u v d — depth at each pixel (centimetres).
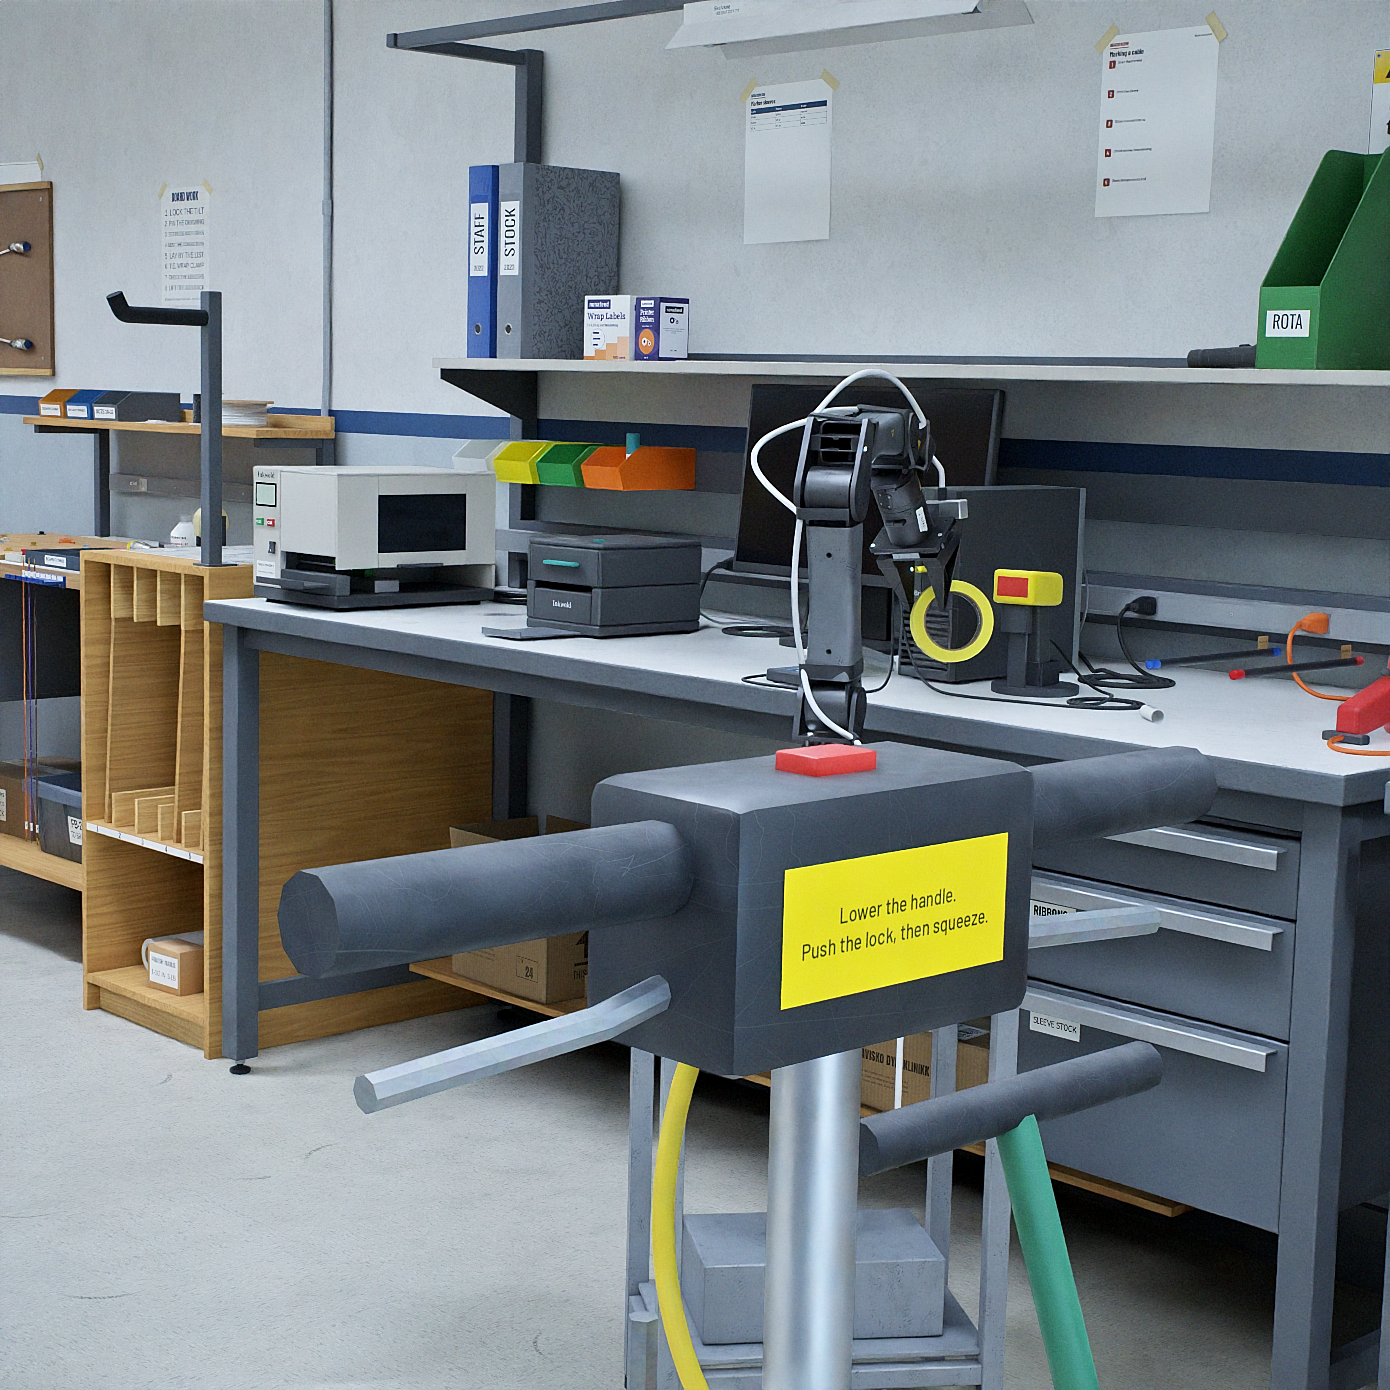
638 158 458.0
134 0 585.5
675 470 438.2
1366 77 344.9
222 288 566.4
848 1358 83.0
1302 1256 282.2
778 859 74.8
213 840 457.2
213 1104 434.4
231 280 563.4
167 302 584.3
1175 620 364.1
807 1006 76.5
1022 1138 116.4
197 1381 315.2
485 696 499.1
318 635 416.2
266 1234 369.4
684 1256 307.5
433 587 448.9
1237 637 360.2
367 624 407.5
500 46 485.6
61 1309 338.3
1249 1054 282.9
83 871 492.7
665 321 429.1
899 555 319.3
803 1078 80.9
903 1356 293.0
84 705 487.6
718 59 440.4
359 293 526.8
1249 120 359.4
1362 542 350.5
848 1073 81.2
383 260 519.5
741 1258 294.7
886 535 322.4
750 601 444.2
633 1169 310.9
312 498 428.6
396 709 483.6
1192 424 370.5
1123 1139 300.6
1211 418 367.9
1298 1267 282.7
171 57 575.3
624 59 458.9
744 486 404.3
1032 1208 116.0
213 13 560.8
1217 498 359.4
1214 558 369.3
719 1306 292.7
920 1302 296.7
